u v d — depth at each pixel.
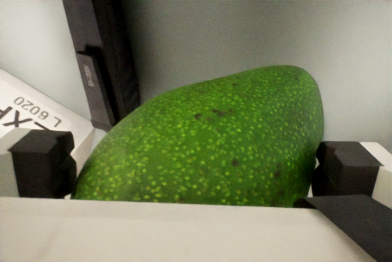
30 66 0.237
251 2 0.148
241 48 0.165
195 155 0.078
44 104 0.248
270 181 0.082
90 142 0.267
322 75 0.159
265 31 0.155
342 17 0.138
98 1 0.155
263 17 0.151
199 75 0.186
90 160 0.089
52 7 0.193
